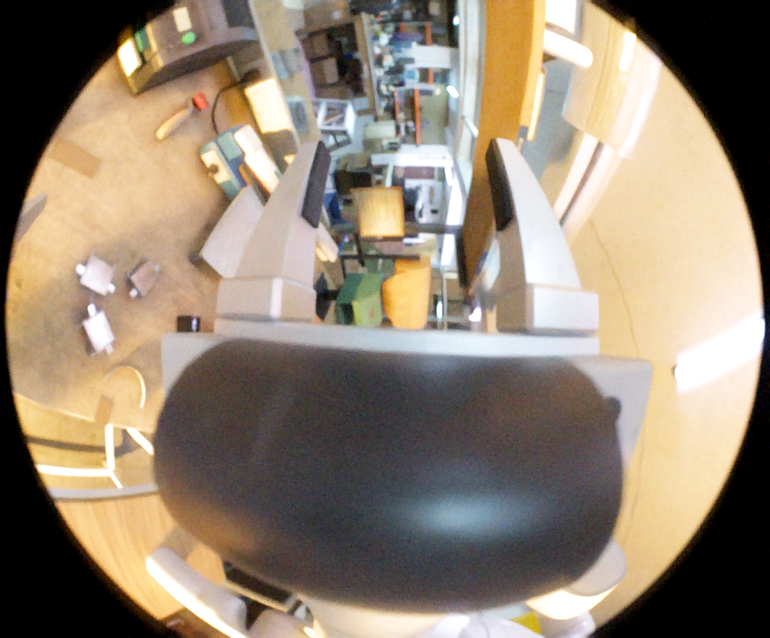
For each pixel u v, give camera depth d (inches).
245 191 16.11
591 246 46.50
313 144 2.40
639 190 23.01
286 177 2.36
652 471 15.09
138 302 9.35
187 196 12.09
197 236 14.26
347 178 87.20
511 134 10.25
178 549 6.16
